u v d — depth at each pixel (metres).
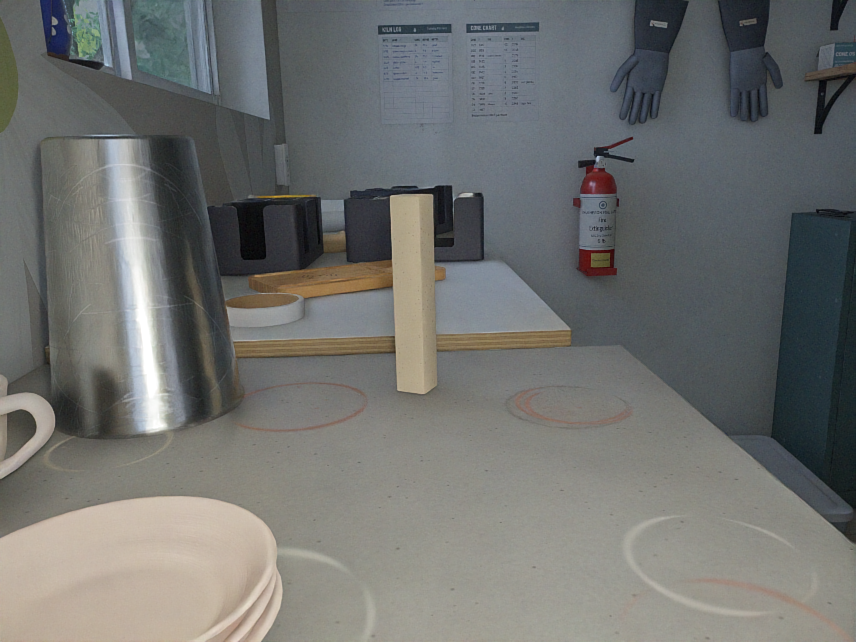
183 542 0.291
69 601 0.264
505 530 0.347
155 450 0.455
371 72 2.083
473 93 2.106
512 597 0.295
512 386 0.563
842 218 2.007
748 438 2.314
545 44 2.083
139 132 0.937
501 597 0.295
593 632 0.272
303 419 0.503
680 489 0.385
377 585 0.305
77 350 0.472
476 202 1.110
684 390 2.349
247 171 1.583
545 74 2.102
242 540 0.279
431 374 0.552
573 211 2.199
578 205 2.125
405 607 0.290
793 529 0.341
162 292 0.475
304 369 0.623
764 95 2.097
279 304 0.803
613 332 2.294
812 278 2.121
